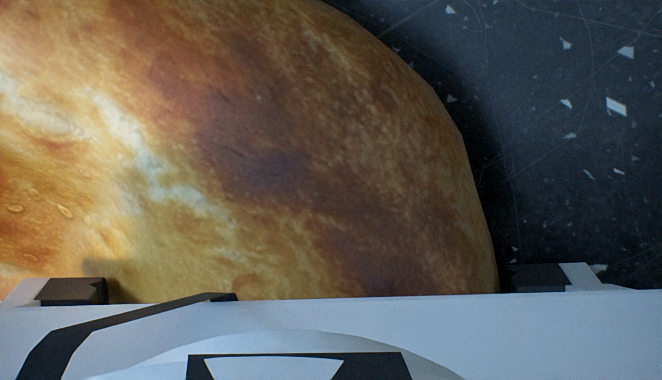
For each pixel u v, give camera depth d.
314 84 0.206
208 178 0.205
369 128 0.208
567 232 0.238
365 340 0.124
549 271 0.224
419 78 0.219
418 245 0.208
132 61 0.205
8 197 0.230
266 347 0.119
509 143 0.239
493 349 0.158
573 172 0.237
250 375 0.076
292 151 0.204
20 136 0.216
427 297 0.180
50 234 0.235
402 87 0.213
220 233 0.207
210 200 0.206
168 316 0.173
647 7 0.231
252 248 0.206
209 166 0.204
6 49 0.209
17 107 0.213
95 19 0.206
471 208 0.217
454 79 0.241
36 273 0.246
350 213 0.205
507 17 0.238
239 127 0.203
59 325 0.171
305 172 0.204
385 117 0.210
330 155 0.205
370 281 0.205
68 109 0.210
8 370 0.155
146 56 0.205
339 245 0.204
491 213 0.241
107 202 0.218
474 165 0.241
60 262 0.240
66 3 0.207
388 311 0.173
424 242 0.208
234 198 0.204
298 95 0.205
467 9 0.239
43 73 0.209
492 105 0.240
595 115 0.235
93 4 0.206
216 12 0.207
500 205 0.241
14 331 0.169
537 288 0.215
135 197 0.212
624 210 0.235
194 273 0.210
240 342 0.121
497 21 0.238
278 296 0.206
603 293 0.179
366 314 0.172
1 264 0.248
